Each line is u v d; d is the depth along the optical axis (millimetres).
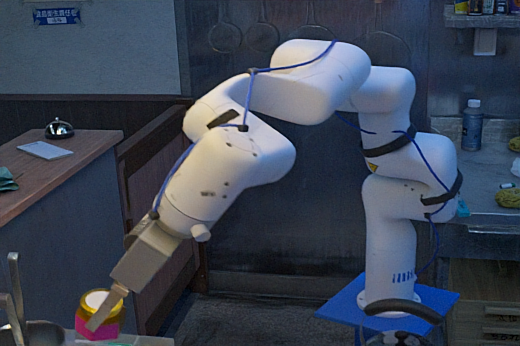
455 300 1482
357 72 1024
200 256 3105
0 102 3051
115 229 2173
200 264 3121
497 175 2316
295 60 1059
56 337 1303
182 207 822
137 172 2372
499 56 2577
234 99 927
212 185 800
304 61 1051
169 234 854
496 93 2631
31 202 1612
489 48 2532
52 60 2927
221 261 3143
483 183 2249
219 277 3173
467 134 2553
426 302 1472
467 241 2071
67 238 1862
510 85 2609
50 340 1314
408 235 1378
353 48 1043
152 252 824
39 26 2880
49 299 1775
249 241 3077
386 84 1115
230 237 3087
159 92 2890
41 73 2960
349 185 2887
